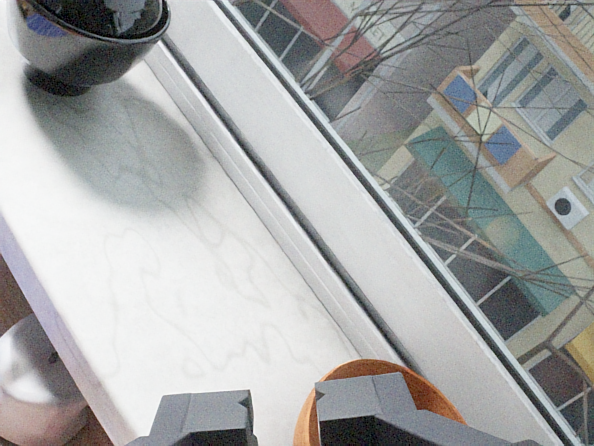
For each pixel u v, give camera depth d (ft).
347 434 0.344
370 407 0.350
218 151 1.708
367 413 0.344
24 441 1.511
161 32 1.488
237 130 1.746
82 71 1.438
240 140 1.747
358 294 1.622
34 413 1.408
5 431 1.494
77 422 1.605
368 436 0.345
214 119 1.695
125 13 1.401
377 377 0.384
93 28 1.370
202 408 0.365
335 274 1.634
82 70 1.435
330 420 0.342
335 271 1.641
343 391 0.372
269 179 1.715
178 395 0.383
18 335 1.447
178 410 0.364
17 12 1.364
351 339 1.576
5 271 1.789
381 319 1.596
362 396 0.364
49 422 1.436
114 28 1.392
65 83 1.491
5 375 1.388
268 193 1.637
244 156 1.667
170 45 1.831
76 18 1.351
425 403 1.379
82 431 1.639
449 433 0.311
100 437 1.655
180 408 0.367
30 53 1.416
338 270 1.643
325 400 0.363
